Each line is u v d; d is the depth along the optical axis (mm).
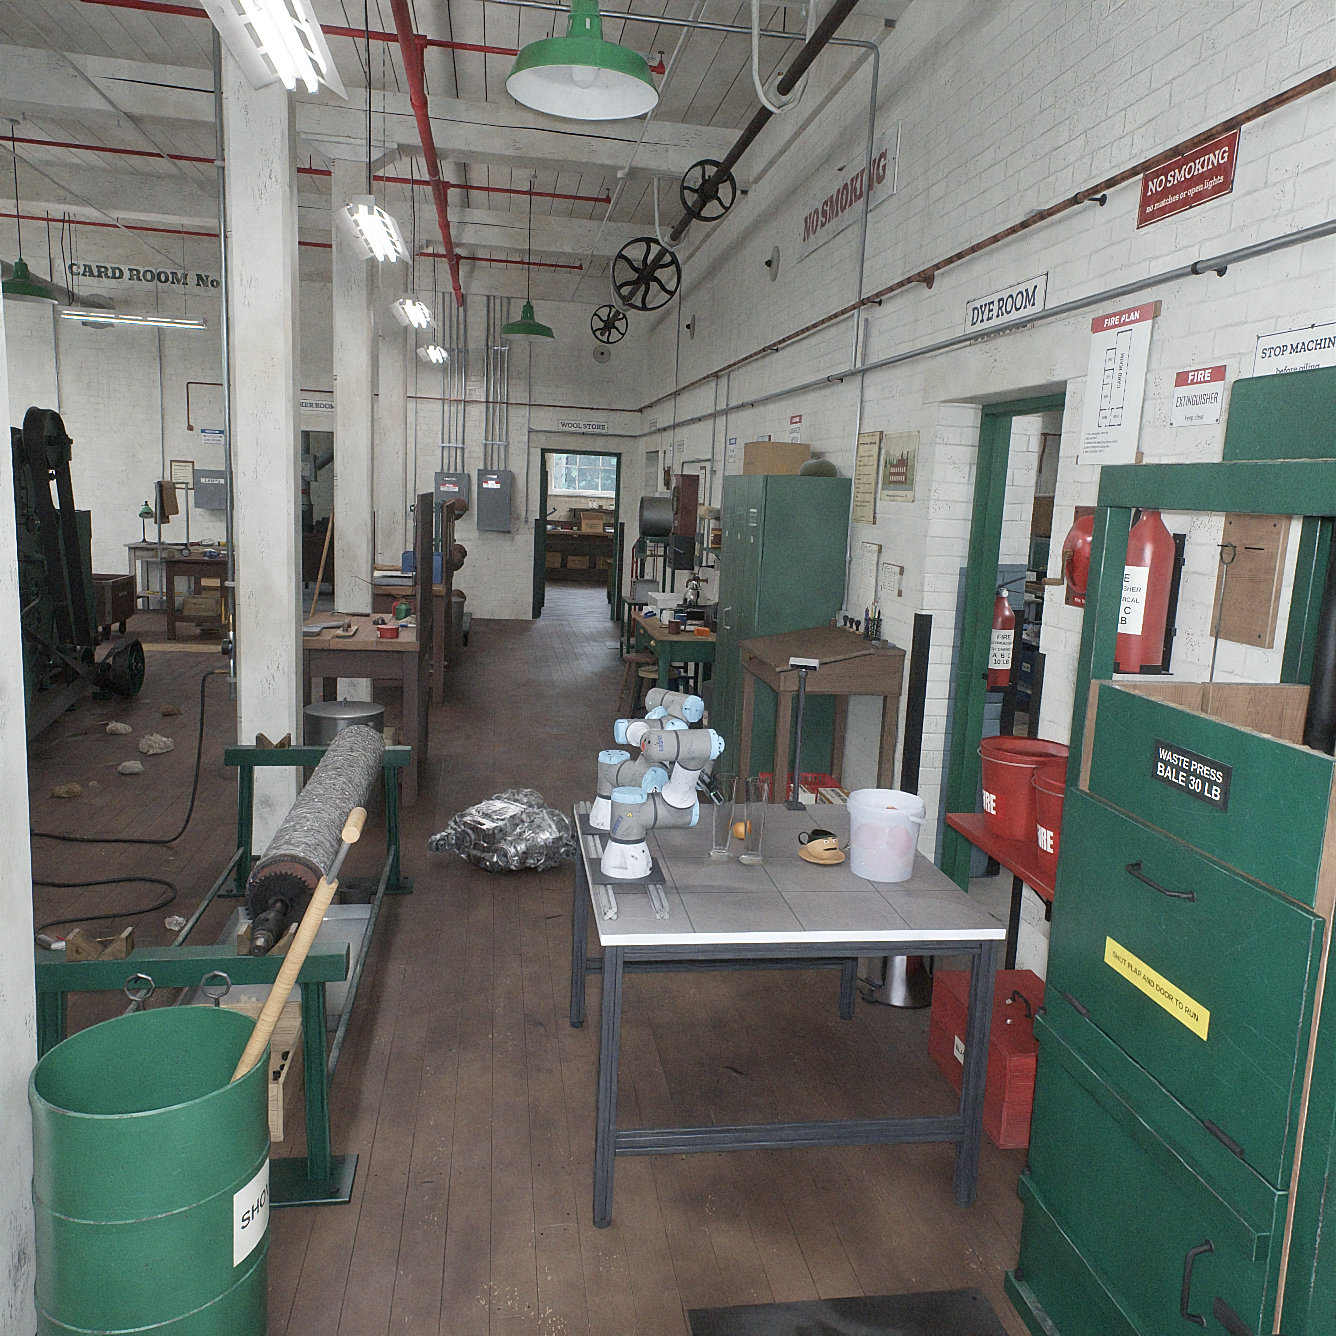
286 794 4861
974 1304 2408
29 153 9158
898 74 4949
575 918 3458
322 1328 2263
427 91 7107
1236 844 1764
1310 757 1612
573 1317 2317
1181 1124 1854
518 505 13418
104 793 5755
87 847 4952
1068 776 2269
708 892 2750
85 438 12536
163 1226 1941
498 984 3791
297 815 3127
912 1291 2443
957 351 4220
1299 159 2470
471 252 12054
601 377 13328
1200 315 2789
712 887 2785
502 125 7278
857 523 5343
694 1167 2834
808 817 3425
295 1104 3035
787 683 4624
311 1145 2676
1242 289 2638
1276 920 1644
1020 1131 2985
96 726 7176
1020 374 3710
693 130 7474
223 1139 1996
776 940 2528
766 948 2549
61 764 6260
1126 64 3155
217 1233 2013
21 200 9527
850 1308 2376
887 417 4969
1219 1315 1702
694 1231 2595
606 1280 2426
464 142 7257
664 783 3035
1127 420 3063
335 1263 2444
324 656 5585
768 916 2614
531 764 6724
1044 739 3368
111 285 12312
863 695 5203
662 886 2775
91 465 12591
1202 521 2757
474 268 12840
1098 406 3211
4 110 7053
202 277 12441
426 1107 3044
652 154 7456
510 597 13584
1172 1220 1877
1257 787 1719
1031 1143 2399
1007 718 4990
